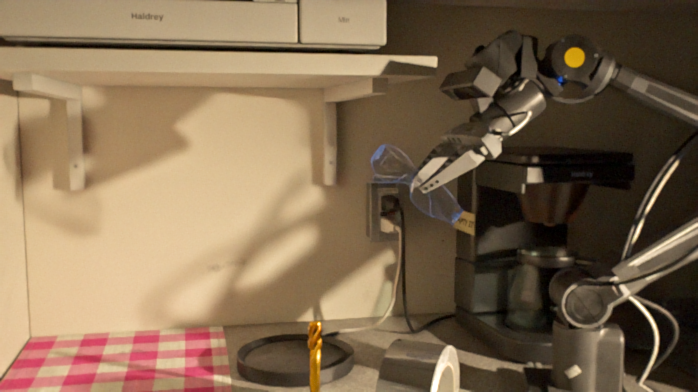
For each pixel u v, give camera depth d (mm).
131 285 1244
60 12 799
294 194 1288
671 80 1430
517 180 1047
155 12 821
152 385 995
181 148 1235
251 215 1275
